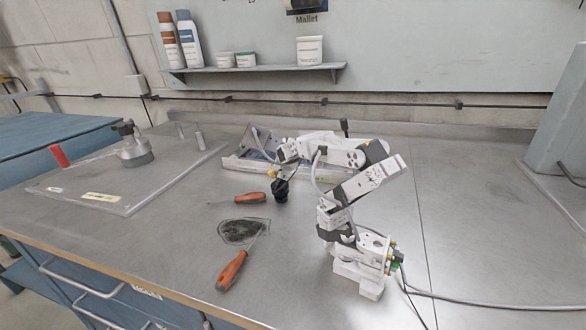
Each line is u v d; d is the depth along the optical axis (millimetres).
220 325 476
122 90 1286
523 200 520
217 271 414
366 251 346
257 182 656
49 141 914
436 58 724
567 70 518
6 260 1650
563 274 369
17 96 1380
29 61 1440
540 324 312
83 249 482
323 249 440
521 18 623
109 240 499
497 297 345
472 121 789
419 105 785
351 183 282
